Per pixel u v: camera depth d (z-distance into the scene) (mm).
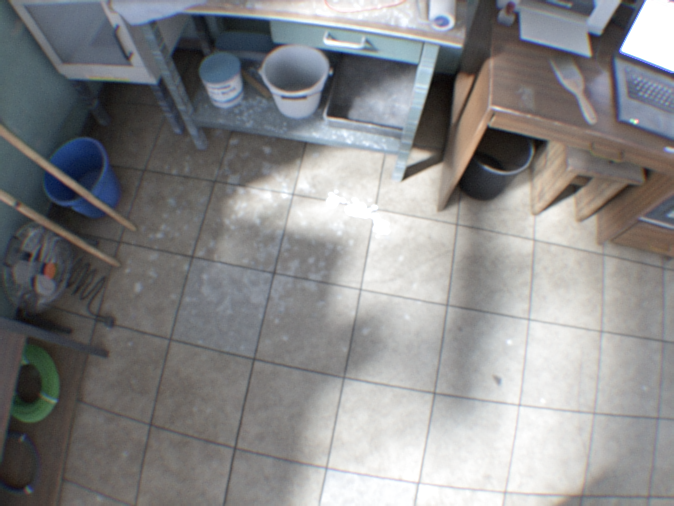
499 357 1678
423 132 1974
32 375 1468
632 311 1733
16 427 1403
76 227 1822
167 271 1767
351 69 1745
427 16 1067
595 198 1691
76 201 1589
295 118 1732
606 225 1759
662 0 997
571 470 1537
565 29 1202
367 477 1541
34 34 1350
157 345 1677
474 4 1583
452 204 1869
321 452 1568
